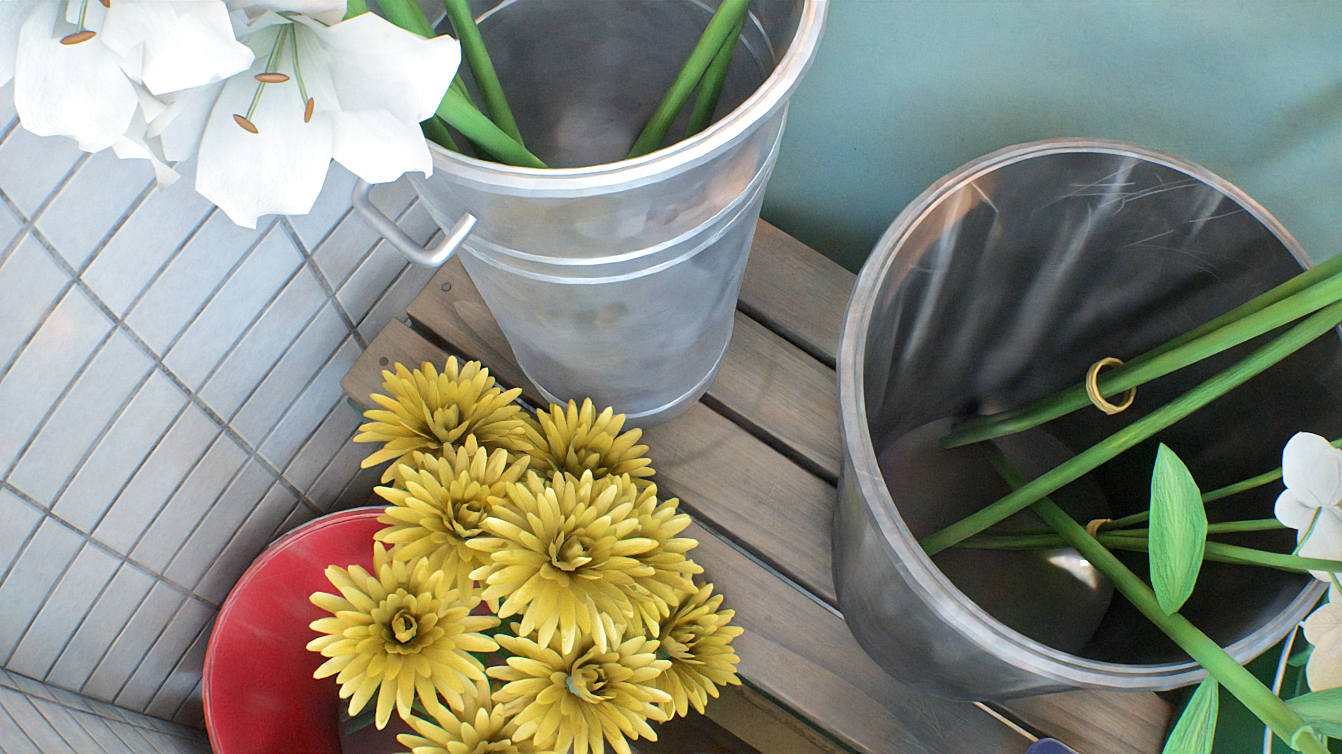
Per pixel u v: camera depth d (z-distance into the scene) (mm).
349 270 685
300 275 640
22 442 488
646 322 506
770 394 679
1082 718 607
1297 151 477
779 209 851
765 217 875
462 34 428
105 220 467
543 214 395
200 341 586
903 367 546
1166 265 473
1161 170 427
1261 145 491
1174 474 341
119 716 679
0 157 385
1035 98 577
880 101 665
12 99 374
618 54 552
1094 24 504
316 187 261
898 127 676
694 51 455
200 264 550
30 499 513
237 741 673
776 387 681
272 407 692
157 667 725
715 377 683
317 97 253
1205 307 473
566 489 509
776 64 463
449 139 427
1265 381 454
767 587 638
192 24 185
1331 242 506
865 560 468
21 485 501
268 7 228
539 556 501
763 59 482
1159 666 354
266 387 673
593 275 447
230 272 578
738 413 677
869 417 554
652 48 543
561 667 518
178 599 707
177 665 751
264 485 735
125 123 194
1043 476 510
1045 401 544
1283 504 347
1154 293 492
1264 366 417
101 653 648
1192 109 506
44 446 506
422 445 547
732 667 571
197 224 531
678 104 482
